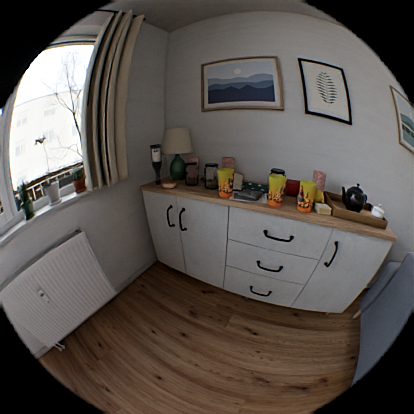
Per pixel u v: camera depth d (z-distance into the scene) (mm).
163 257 1168
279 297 763
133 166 1003
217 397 296
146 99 899
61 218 564
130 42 392
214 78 798
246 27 451
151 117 1011
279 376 369
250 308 918
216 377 442
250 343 654
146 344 625
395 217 445
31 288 252
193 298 1028
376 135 403
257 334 710
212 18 463
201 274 1012
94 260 702
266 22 348
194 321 840
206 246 873
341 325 531
